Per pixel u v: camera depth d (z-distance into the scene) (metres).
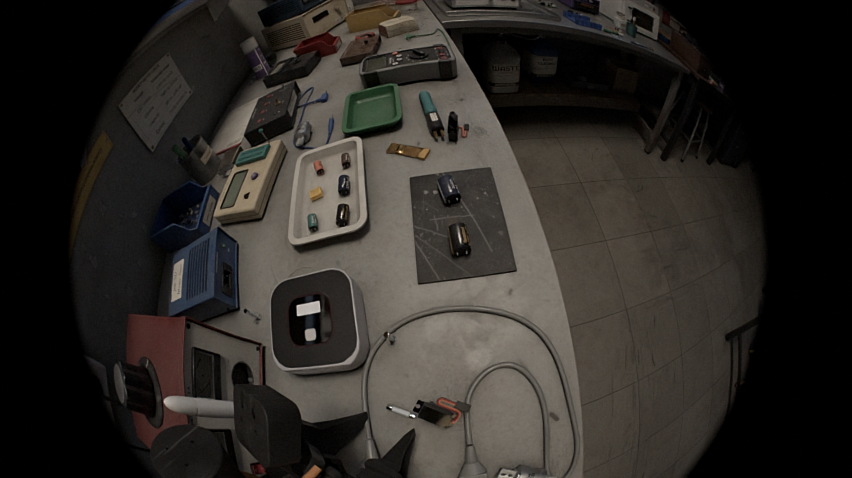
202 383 0.191
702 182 1.109
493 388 0.261
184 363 0.172
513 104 1.285
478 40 1.231
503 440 0.234
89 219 0.176
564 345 0.265
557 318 0.279
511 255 0.314
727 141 0.903
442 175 0.375
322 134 0.460
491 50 1.018
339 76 0.556
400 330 0.301
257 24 0.714
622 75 1.044
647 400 0.753
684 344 0.796
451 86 0.470
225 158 0.455
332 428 0.219
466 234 0.313
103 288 0.215
